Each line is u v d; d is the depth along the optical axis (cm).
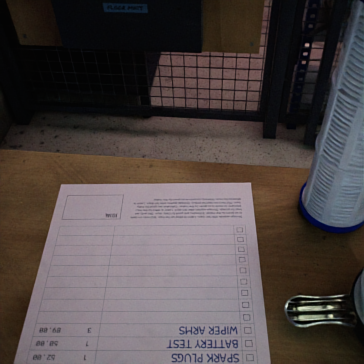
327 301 38.4
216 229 45.8
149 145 193.5
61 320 39.6
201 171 51.4
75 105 195.6
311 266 42.6
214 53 240.2
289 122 187.7
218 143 193.0
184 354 37.3
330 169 39.5
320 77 160.6
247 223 46.1
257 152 188.6
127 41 156.9
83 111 196.6
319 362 36.5
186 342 37.9
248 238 44.9
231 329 38.6
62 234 45.9
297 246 44.1
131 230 46.0
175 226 46.2
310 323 37.8
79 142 196.1
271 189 49.2
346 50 32.2
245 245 44.3
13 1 158.6
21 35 168.8
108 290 41.5
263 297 40.6
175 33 152.4
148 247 44.5
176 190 49.5
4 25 170.5
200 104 211.3
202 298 40.6
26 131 202.1
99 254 44.1
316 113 172.8
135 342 38.1
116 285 41.8
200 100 213.4
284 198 48.3
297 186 49.4
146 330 38.8
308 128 178.8
